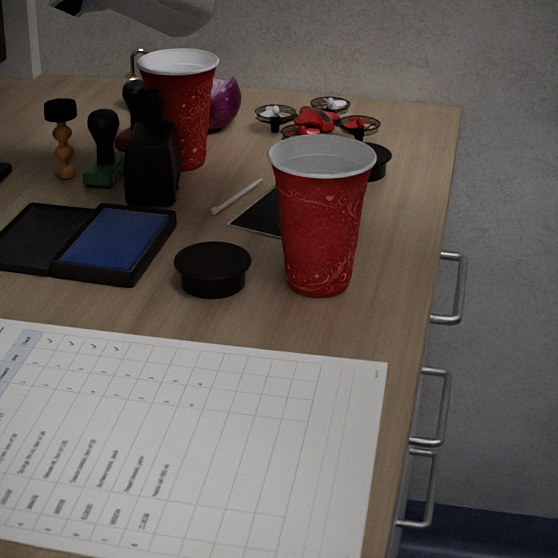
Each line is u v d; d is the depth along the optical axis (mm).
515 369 1261
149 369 623
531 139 1091
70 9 797
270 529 496
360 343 657
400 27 1059
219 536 491
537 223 1145
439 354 1277
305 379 616
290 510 509
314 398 598
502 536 1421
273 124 996
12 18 1129
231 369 624
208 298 705
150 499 515
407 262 759
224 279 693
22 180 892
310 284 701
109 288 717
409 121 1040
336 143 706
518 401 1287
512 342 1241
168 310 691
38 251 762
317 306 699
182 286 717
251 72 1129
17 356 632
